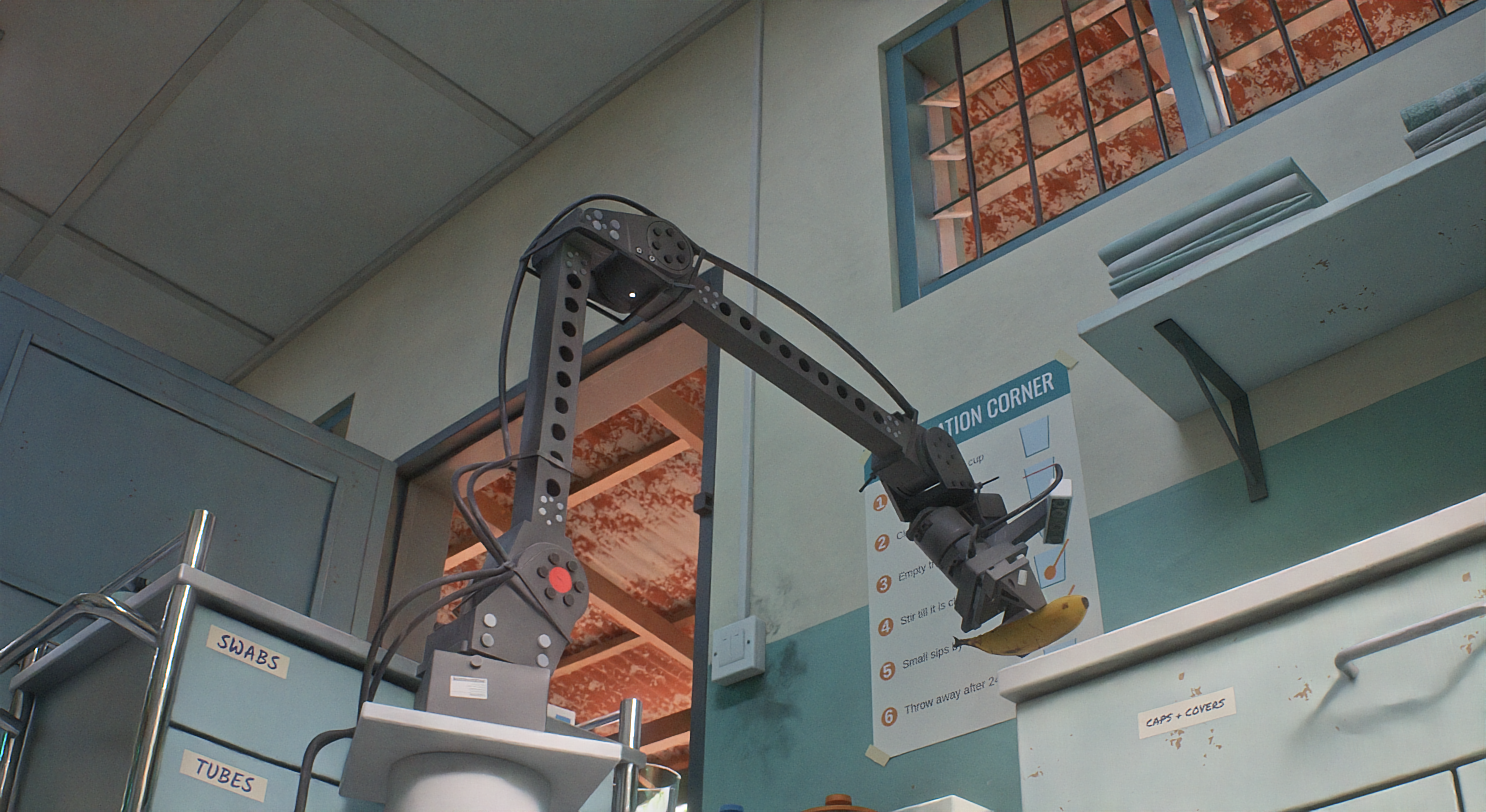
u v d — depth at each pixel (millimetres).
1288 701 1002
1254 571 1574
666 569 4849
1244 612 1049
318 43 3165
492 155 3478
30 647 1113
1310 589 1017
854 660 1953
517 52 3196
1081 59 3125
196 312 4011
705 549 2287
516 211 3353
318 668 1165
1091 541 1758
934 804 1145
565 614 1058
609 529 4715
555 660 1032
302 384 3841
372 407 3437
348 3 3067
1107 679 1125
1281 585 1035
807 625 2048
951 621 1861
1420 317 1555
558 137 3370
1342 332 1581
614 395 2938
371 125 3389
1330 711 974
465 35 3152
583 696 5589
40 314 2645
